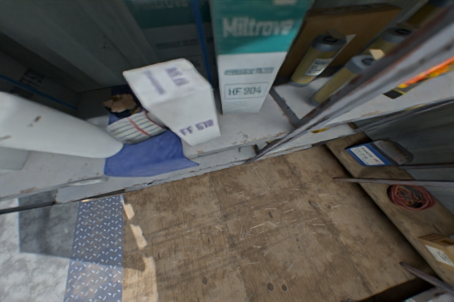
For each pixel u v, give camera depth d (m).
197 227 0.875
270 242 0.833
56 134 0.146
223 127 0.265
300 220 0.892
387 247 0.819
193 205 0.941
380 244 0.826
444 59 0.106
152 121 0.206
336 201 0.950
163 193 0.982
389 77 0.114
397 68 0.101
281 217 0.902
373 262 0.784
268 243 0.831
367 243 0.829
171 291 0.727
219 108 0.291
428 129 0.753
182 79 0.114
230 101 0.233
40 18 0.194
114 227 0.876
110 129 0.194
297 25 0.118
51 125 0.140
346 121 0.287
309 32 0.244
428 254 0.670
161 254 0.806
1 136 0.117
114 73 0.305
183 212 0.919
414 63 0.100
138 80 0.114
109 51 0.269
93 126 0.190
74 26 0.216
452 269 0.607
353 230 0.863
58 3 0.191
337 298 0.711
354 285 0.736
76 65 0.268
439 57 0.101
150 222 0.890
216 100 0.303
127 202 0.952
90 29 0.230
